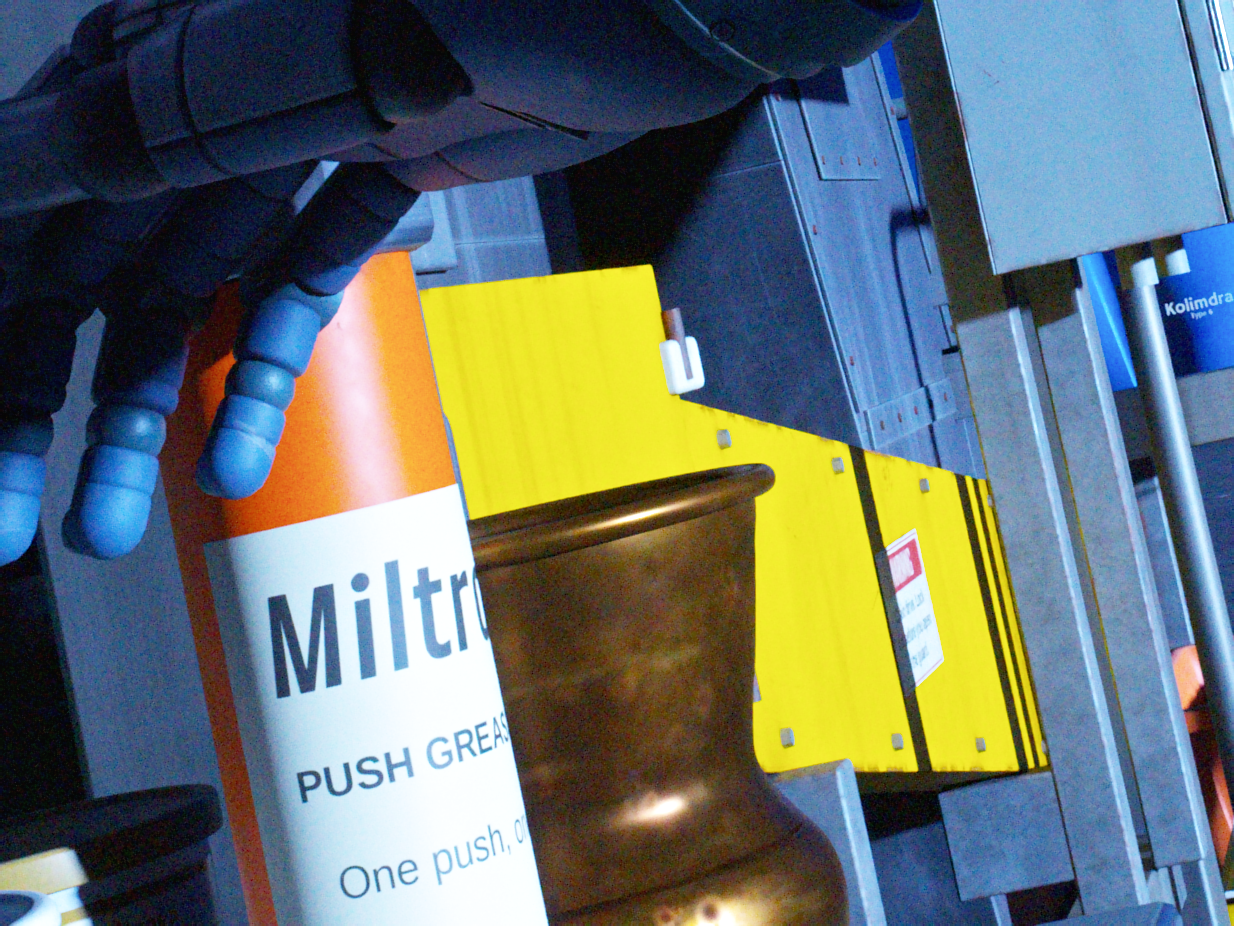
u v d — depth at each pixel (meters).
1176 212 2.049
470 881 0.574
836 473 2.100
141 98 0.477
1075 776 2.098
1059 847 2.514
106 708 0.905
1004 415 2.118
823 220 3.059
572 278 1.569
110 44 0.505
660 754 0.657
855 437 3.001
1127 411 3.727
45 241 0.529
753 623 0.691
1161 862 2.482
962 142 2.132
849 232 3.177
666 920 0.640
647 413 1.650
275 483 0.573
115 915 0.697
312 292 0.557
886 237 3.379
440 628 0.582
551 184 2.261
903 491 2.323
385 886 0.567
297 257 0.553
